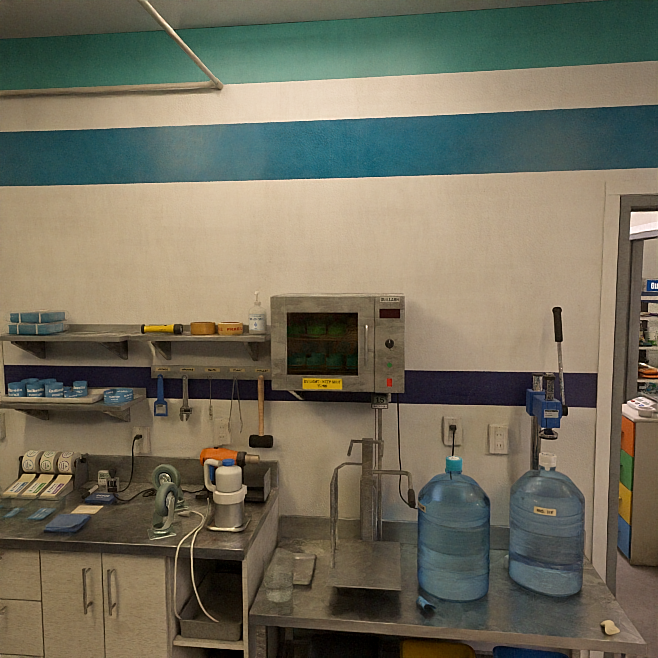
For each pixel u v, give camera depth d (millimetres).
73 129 2542
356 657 2320
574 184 2301
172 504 2147
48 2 2209
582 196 2302
